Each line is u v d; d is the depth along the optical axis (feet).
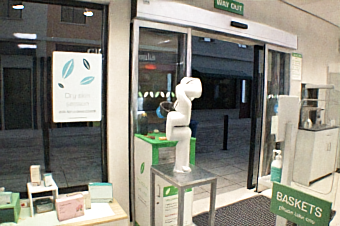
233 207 9.678
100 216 6.032
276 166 4.392
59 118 6.554
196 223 8.438
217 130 30.056
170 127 5.248
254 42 10.452
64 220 5.661
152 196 5.942
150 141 6.515
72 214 5.800
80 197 5.930
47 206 6.000
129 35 7.614
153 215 6.004
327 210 2.487
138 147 7.315
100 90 7.076
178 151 5.435
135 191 7.690
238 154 18.434
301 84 12.556
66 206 5.685
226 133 19.637
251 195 10.872
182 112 5.278
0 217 5.458
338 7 11.240
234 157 17.591
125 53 7.605
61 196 7.052
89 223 5.649
